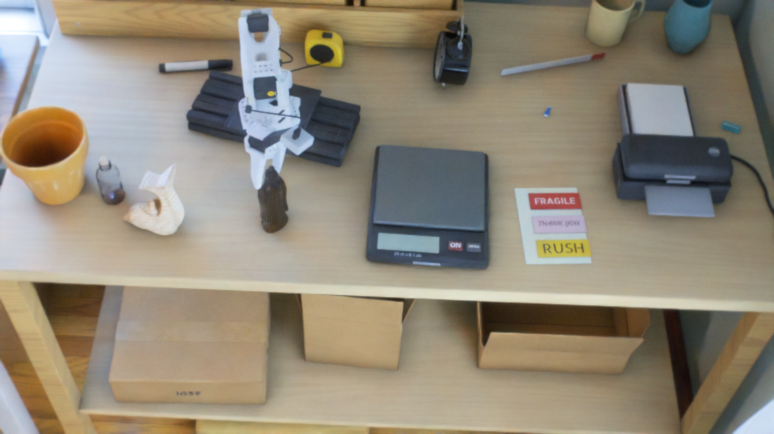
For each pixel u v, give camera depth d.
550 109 1.931
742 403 2.059
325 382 2.193
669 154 1.751
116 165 1.816
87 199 1.768
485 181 1.787
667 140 1.770
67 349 2.558
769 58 1.990
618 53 2.030
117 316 2.275
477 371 2.221
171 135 1.862
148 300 2.186
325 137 1.817
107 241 1.716
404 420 2.145
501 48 2.027
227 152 1.842
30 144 1.750
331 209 1.772
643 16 2.099
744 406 2.047
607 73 1.994
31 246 1.705
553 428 2.145
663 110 1.884
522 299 1.695
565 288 1.688
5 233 1.719
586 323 2.294
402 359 2.233
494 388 2.197
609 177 1.835
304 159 1.838
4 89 2.083
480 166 1.796
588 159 1.859
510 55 2.015
